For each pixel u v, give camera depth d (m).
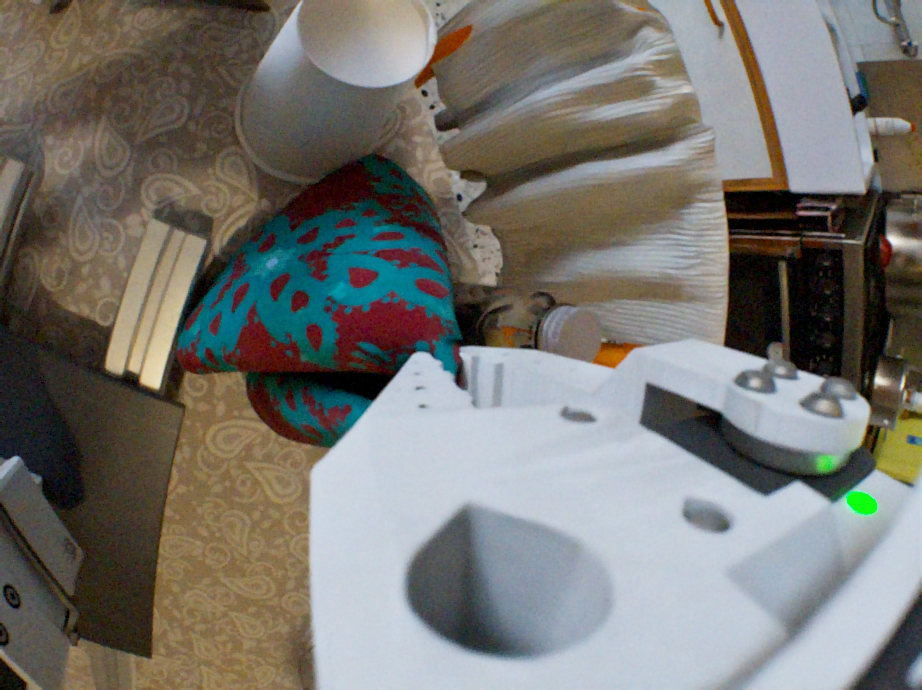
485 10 0.322
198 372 0.160
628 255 0.359
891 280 0.695
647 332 0.375
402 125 0.220
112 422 0.140
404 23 0.128
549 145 0.370
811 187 0.763
